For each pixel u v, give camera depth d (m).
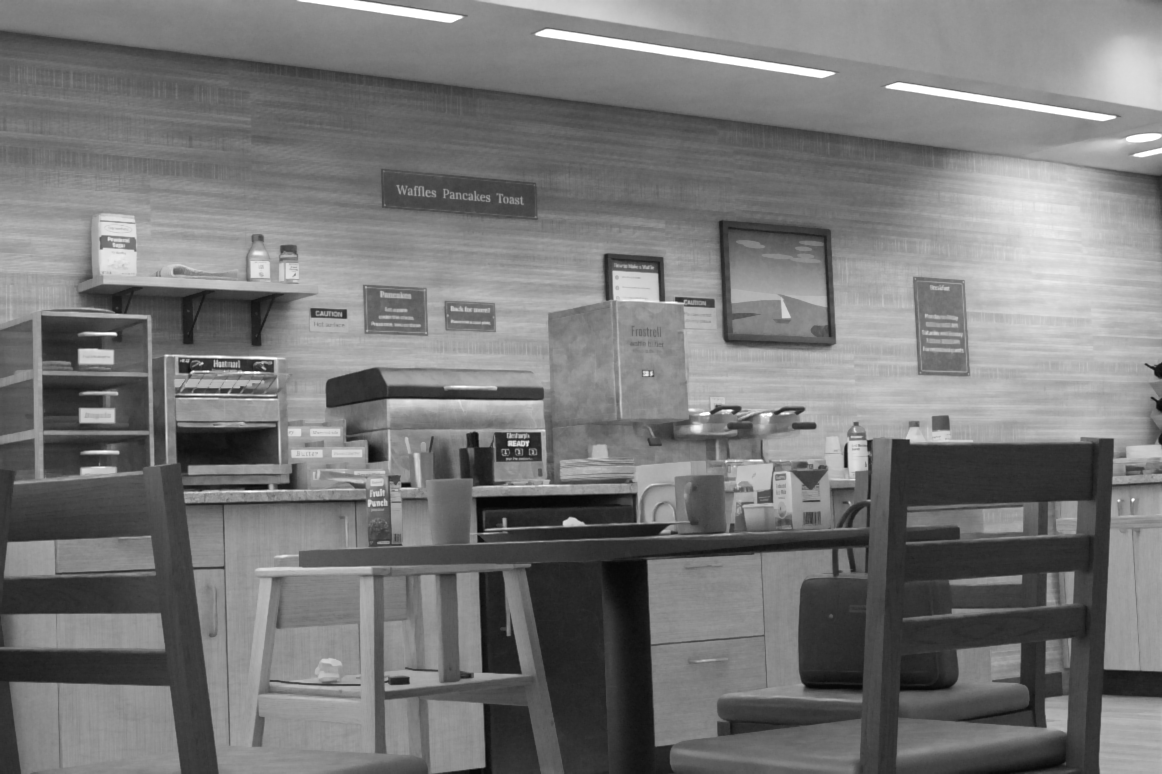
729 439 6.607
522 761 5.480
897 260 7.598
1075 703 2.568
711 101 6.807
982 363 7.837
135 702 4.827
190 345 5.780
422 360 6.259
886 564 2.318
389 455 5.513
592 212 6.723
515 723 5.478
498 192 6.493
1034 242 8.096
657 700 5.802
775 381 7.159
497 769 5.428
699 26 5.902
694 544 2.648
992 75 6.684
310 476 5.296
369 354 6.144
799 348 7.245
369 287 6.164
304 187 6.058
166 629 2.286
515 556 2.653
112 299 5.638
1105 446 2.551
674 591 5.877
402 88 6.306
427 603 5.358
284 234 6.002
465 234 6.402
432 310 6.299
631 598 3.019
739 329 7.066
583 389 6.197
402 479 5.528
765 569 6.102
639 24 5.762
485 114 6.492
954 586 3.547
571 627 5.622
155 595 2.303
